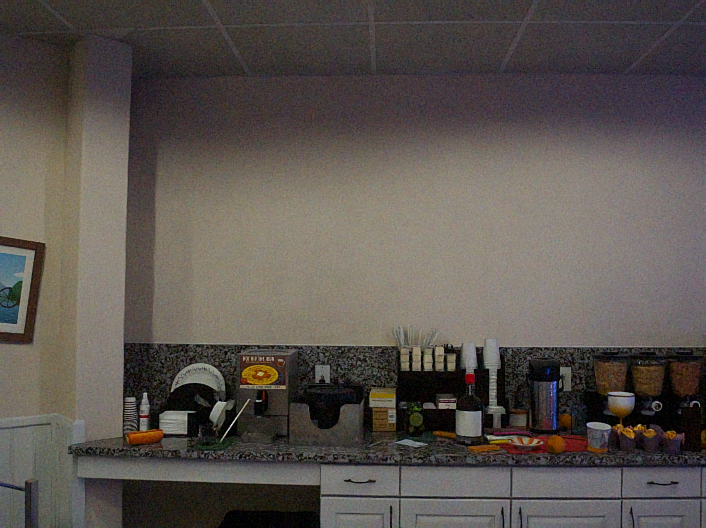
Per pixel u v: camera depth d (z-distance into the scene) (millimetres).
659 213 3034
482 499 2400
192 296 3130
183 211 3154
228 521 2647
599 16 2442
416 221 3092
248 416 2713
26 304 2618
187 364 3094
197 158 3164
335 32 2635
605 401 2957
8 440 2555
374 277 3089
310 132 3142
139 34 2646
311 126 3143
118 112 2702
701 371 2967
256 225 3131
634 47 2741
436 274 3074
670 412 2938
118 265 2682
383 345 3068
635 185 3047
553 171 3071
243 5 2385
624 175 3052
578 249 3045
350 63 2993
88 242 2600
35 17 2461
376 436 2725
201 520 3070
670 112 3056
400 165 3110
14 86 2622
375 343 3072
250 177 3145
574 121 3078
